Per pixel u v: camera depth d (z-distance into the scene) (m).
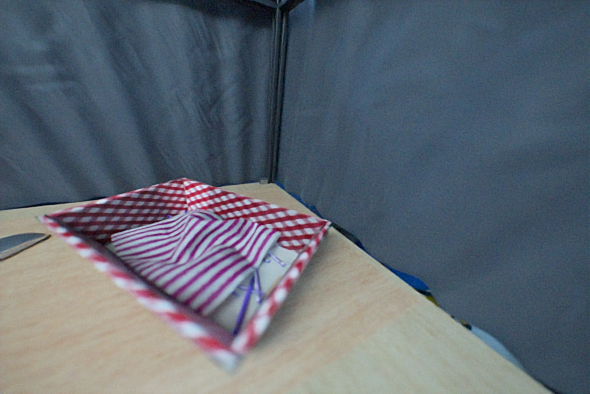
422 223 0.289
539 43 0.168
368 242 0.400
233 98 0.527
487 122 0.206
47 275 0.297
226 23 0.429
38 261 0.320
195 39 0.421
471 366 0.224
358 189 0.406
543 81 0.169
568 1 0.153
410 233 0.309
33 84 0.370
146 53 0.411
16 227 0.397
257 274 0.313
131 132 0.471
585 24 0.147
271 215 0.377
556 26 0.159
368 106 0.329
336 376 0.208
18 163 0.430
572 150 0.174
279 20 0.434
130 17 0.371
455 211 0.253
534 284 0.205
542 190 0.196
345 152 0.404
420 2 0.236
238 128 0.582
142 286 0.192
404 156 0.309
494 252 0.235
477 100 0.213
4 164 0.421
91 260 0.219
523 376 0.219
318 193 0.550
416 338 0.249
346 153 0.400
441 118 0.253
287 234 0.373
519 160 0.196
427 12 0.234
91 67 0.385
